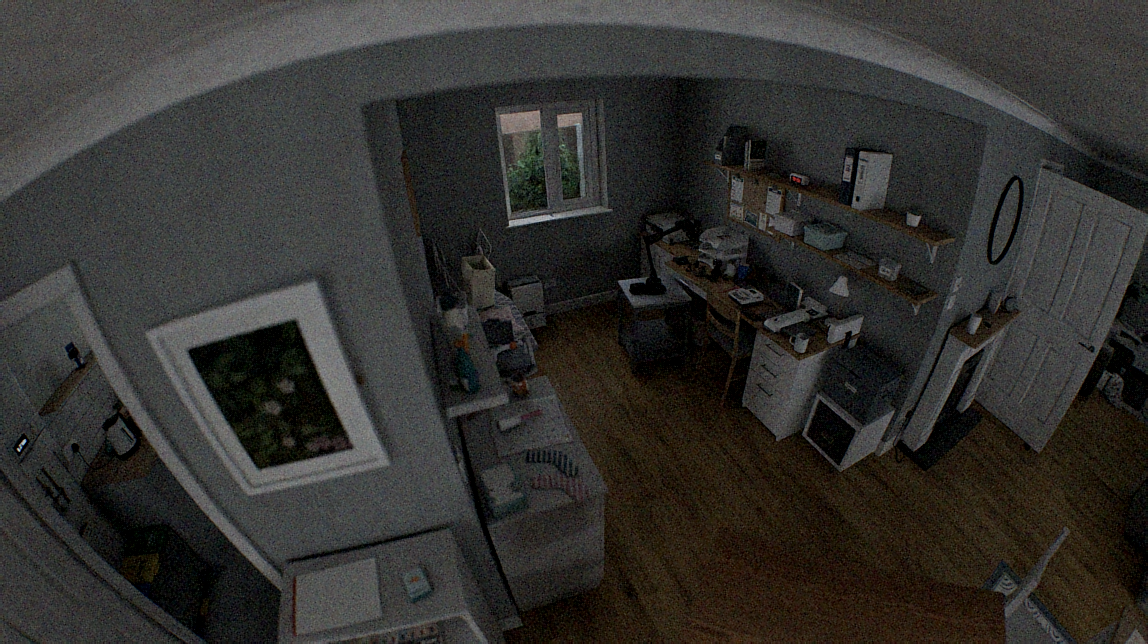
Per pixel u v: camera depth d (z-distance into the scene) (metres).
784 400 2.544
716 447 2.743
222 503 0.976
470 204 3.632
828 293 2.670
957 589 0.830
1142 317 2.293
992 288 2.062
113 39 0.285
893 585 0.918
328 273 0.803
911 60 0.949
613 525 2.322
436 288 3.922
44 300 0.533
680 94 3.621
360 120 0.681
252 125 0.610
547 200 4.038
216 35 0.462
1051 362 1.907
